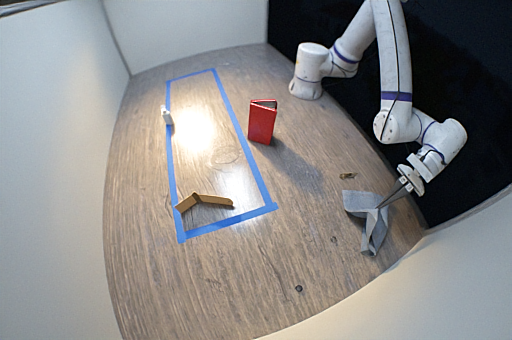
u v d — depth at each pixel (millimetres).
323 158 737
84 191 507
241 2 1026
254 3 1061
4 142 134
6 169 142
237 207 627
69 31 344
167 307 441
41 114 289
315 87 887
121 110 937
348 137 803
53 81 330
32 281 141
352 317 314
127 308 416
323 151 756
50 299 171
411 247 528
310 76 823
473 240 210
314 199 643
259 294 480
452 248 275
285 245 560
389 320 214
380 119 437
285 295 478
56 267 250
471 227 263
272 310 454
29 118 231
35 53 189
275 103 650
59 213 342
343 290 476
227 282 498
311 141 783
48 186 315
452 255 248
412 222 580
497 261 91
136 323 392
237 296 476
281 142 777
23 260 140
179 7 897
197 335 401
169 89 1016
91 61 599
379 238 508
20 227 164
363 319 277
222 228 588
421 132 407
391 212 608
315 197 647
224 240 567
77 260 353
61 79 379
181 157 736
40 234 233
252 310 454
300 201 639
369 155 750
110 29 759
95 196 573
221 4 995
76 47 437
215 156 738
